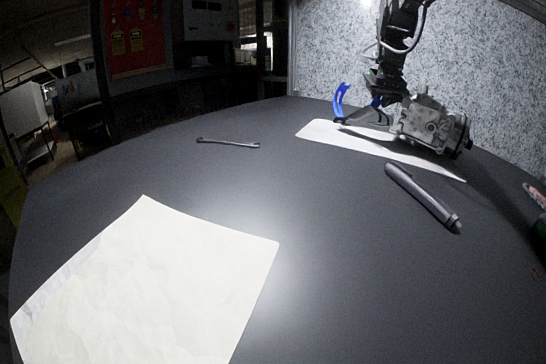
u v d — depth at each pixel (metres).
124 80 0.892
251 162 0.393
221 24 1.022
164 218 0.258
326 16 0.762
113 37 0.710
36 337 0.083
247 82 1.943
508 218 0.207
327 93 0.982
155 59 0.959
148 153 0.452
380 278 0.176
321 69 0.936
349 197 0.294
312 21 0.821
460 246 0.188
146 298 0.160
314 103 0.908
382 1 0.246
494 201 0.256
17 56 2.683
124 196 0.303
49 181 0.356
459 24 0.386
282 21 1.243
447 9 0.385
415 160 0.401
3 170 0.631
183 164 0.394
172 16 0.881
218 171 0.366
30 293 0.122
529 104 0.284
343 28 0.747
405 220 0.244
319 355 0.121
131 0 0.664
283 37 1.650
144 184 0.334
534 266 0.106
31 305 0.110
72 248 0.198
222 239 0.230
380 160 0.401
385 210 0.265
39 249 0.183
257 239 0.230
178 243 0.222
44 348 0.079
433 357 0.093
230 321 0.149
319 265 0.198
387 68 0.343
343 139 0.494
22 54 2.840
